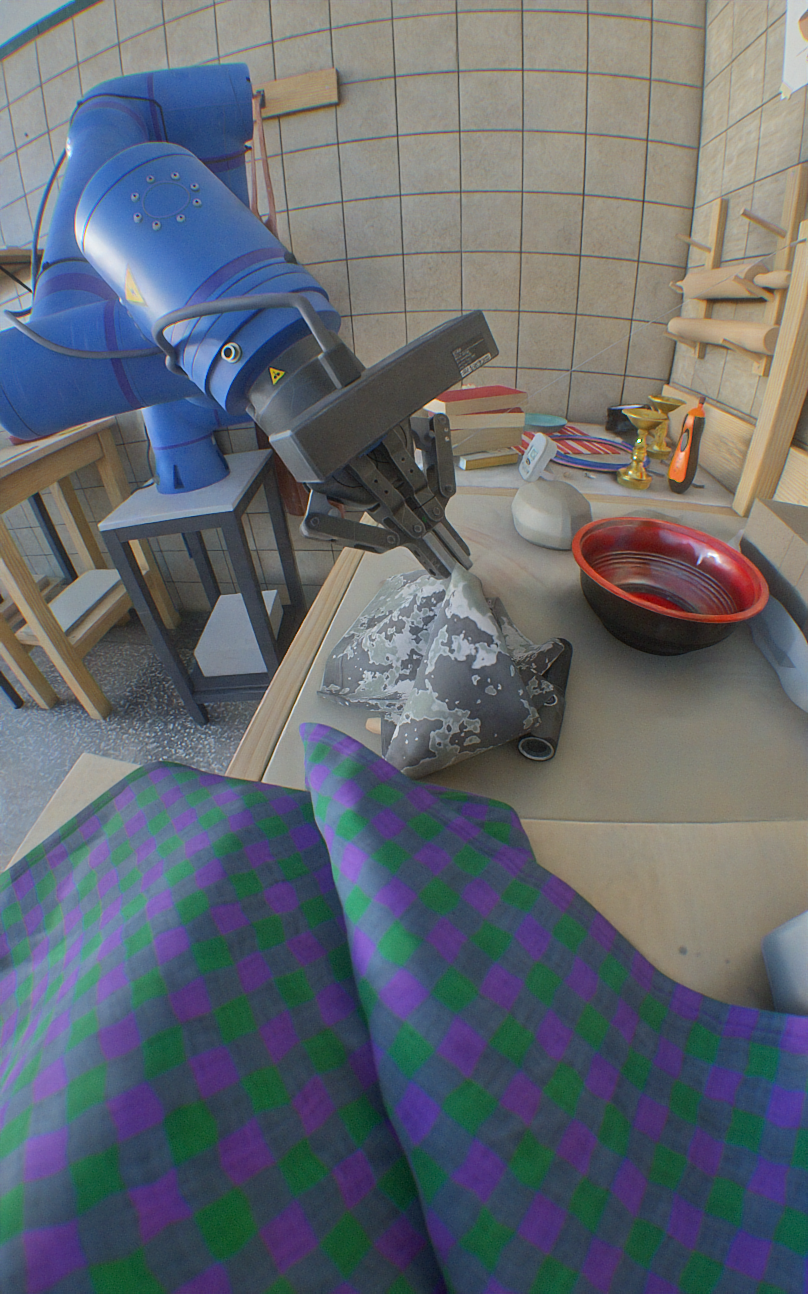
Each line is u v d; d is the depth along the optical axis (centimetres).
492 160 75.2
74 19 47.0
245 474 104.6
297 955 11.1
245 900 12.1
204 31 54.8
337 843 13.7
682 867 14.2
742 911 12.5
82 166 29.3
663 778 28.0
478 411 75.6
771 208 48.5
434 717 26.7
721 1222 5.0
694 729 31.1
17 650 123.5
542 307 97.0
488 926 11.2
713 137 57.5
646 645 35.9
